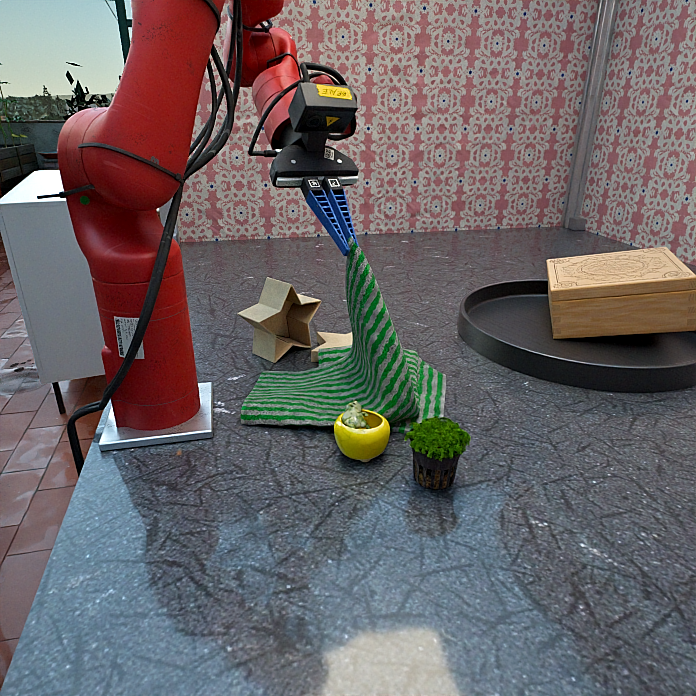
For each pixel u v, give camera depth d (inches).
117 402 22.76
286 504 19.41
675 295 30.22
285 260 51.50
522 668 13.72
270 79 26.65
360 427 23.14
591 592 15.93
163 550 17.32
